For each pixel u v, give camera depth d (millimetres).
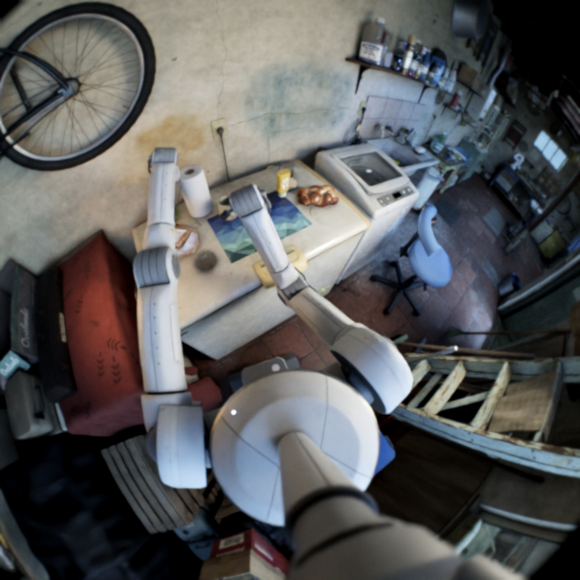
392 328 1682
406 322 1704
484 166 3156
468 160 2283
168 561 410
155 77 496
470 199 2663
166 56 435
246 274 848
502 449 309
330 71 794
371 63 680
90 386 592
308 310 625
